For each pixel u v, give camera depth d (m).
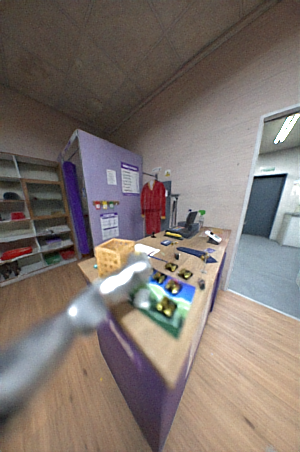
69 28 0.950
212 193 1.343
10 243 1.736
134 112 1.886
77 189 1.898
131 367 0.396
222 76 1.062
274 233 3.292
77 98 1.682
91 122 2.228
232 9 0.838
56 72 1.311
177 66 1.276
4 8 0.802
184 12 0.868
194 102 1.276
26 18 0.869
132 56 1.179
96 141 1.372
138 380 0.374
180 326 0.295
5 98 1.458
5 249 1.705
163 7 0.843
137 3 0.823
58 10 0.841
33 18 0.873
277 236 3.244
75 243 2.284
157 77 1.401
